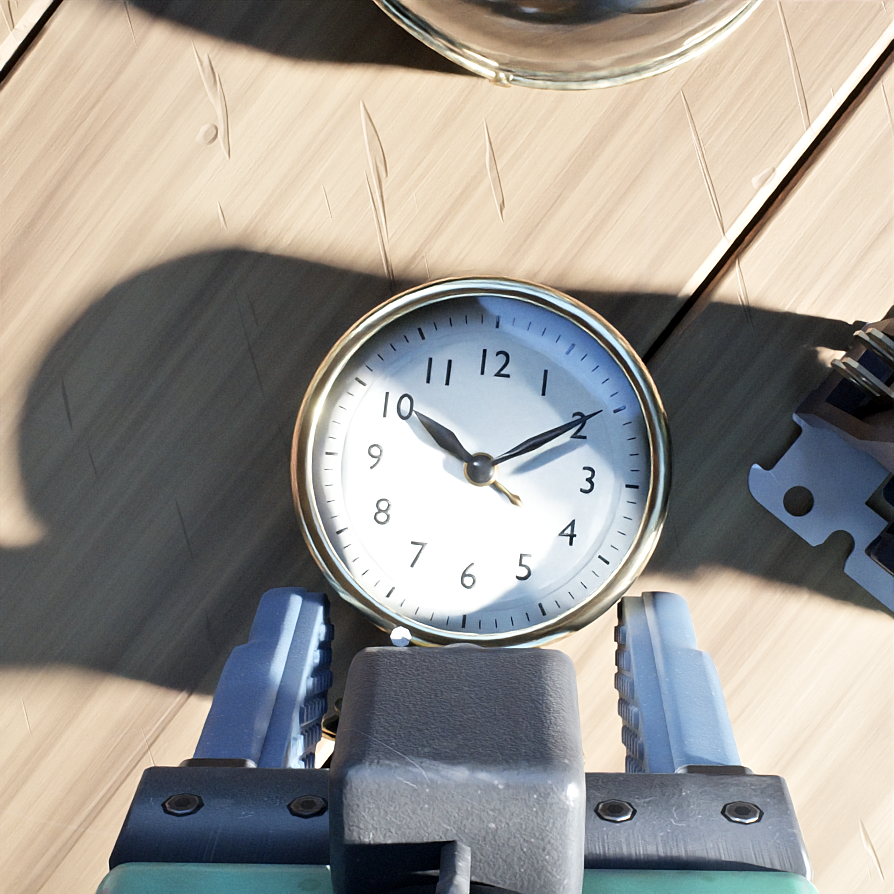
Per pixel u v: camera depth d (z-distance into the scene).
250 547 0.278
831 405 0.250
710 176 0.273
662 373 0.274
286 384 0.277
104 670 0.280
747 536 0.274
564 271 0.274
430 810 0.158
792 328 0.273
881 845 0.274
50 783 0.281
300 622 0.245
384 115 0.275
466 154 0.275
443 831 0.158
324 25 0.275
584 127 0.274
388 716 0.167
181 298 0.278
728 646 0.275
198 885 0.168
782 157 0.272
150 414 0.278
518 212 0.275
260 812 0.182
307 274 0.276
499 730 0.164
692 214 0.273
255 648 0.235
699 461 0.274
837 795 0.275
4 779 0.281
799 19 0.272
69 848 0.281
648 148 0.273
